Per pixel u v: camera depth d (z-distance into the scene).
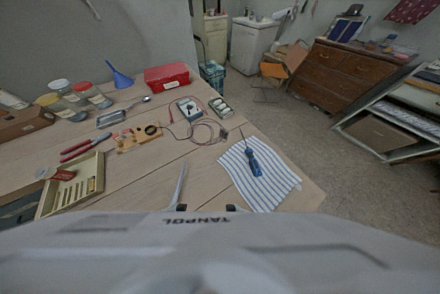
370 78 1.114
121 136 0.366
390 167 1.160
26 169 0.340
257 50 1.940
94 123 0.451
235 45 2.211
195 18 0.958
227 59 2.939
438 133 0.846
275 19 1.717
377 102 1.111
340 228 0.057
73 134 0.419
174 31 0.646
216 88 1.250
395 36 1.019
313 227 0.058
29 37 0.427
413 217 0.907
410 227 0.871
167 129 0.422
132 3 0.498
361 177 1.110
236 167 0.327
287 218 0.068
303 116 1.636
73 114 0.428
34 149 0.383
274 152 0.352
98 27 0.497
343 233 0.053
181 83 0.583
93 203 0.282
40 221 0.052
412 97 0.852
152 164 0.340
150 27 0.583
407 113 0.948
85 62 0.552
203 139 0.391
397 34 1.044
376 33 1.137
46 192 0.277
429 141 0.976
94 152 0.347
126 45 0.585
